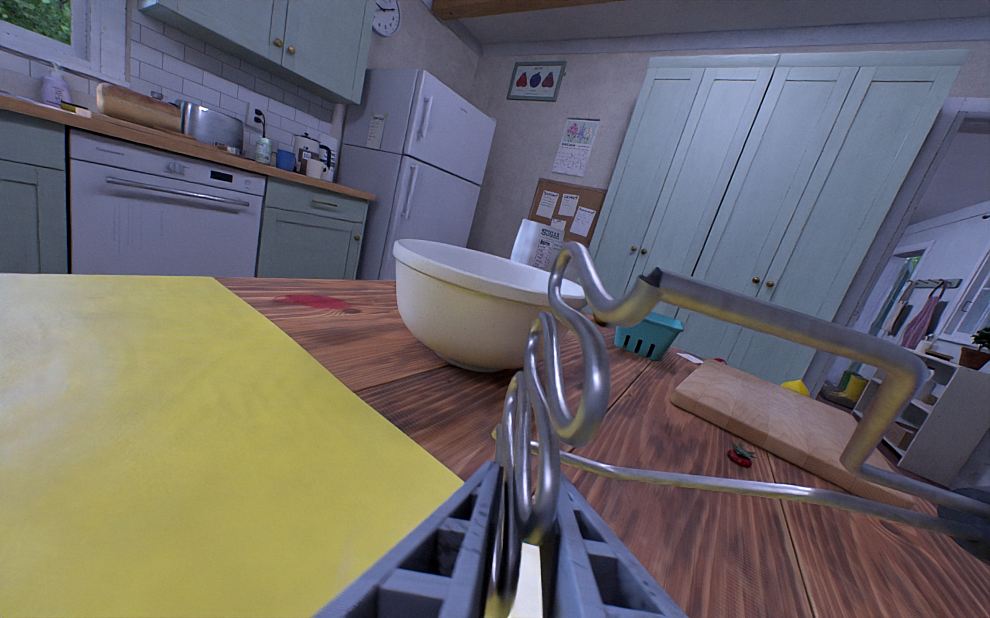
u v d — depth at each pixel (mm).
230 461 207
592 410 52
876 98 1521
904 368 52
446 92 2127
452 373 402
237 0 1555
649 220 2046
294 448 230
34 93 1385
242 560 159
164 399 241
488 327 345
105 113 1288
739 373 707
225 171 1519
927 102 1436
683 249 1962
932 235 4045
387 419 288
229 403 254
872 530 324
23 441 184
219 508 179
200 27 1519
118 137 1218
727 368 721
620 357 661
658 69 1984
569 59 2703
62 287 349
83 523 156
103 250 1310
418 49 2666
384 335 455
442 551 55
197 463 200
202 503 179
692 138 1913
